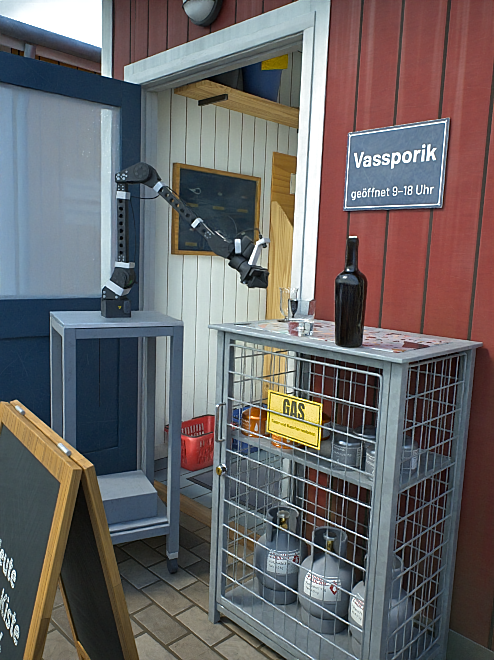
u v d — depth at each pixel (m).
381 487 1.390
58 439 1.101
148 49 2.650
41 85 2.407
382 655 1.437
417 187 1.720
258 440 1.761
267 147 3.716
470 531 1.687
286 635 1.748
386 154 1.788
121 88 2.634
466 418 1.626
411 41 1.710
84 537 1.129
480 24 1.561
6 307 2.439
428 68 1.678
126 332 1.967
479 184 1.594
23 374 2.537
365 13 1.815
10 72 2.324
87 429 2.772
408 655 1.681
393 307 1.819
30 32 3.765
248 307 3.780
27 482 1.127
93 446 2.805
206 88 3.013
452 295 1.674
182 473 3.183
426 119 1.693
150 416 2.413
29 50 3.812
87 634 1.389
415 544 1.823
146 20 2.645
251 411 1.805
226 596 1.934
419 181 1.714
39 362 2.576
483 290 1.608
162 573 2.189
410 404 1.800
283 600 1.896
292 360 2.126
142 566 2.236
